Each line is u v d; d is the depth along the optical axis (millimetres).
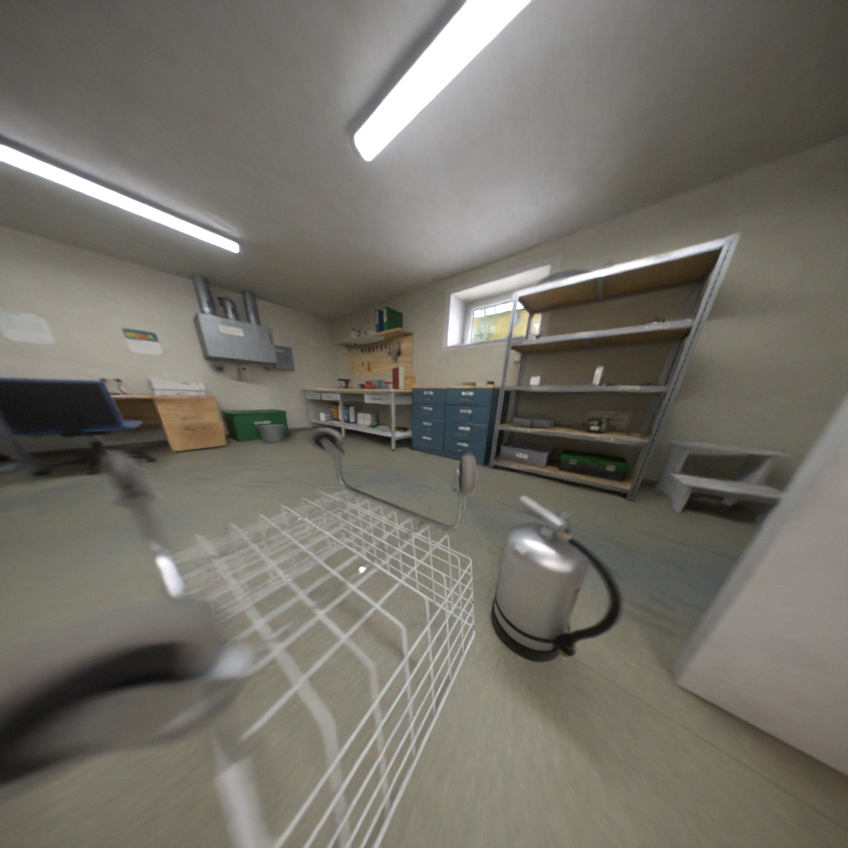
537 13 682
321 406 3833
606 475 1551
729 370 1312
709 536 1052
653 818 340
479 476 1759
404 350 2787
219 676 148
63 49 778
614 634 604
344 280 2338
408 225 1553
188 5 683
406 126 978
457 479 424
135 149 1100
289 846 312
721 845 321
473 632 596
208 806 341
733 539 1033
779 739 423
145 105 927
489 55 768
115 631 106
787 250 1117
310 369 3555
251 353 2677
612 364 1627
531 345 1694
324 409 3887
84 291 1956
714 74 800
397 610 656
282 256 1947
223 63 802
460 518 483
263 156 1118
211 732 151
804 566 353
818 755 394
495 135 1004
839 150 989
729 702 449
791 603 370
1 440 1691
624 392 1619
